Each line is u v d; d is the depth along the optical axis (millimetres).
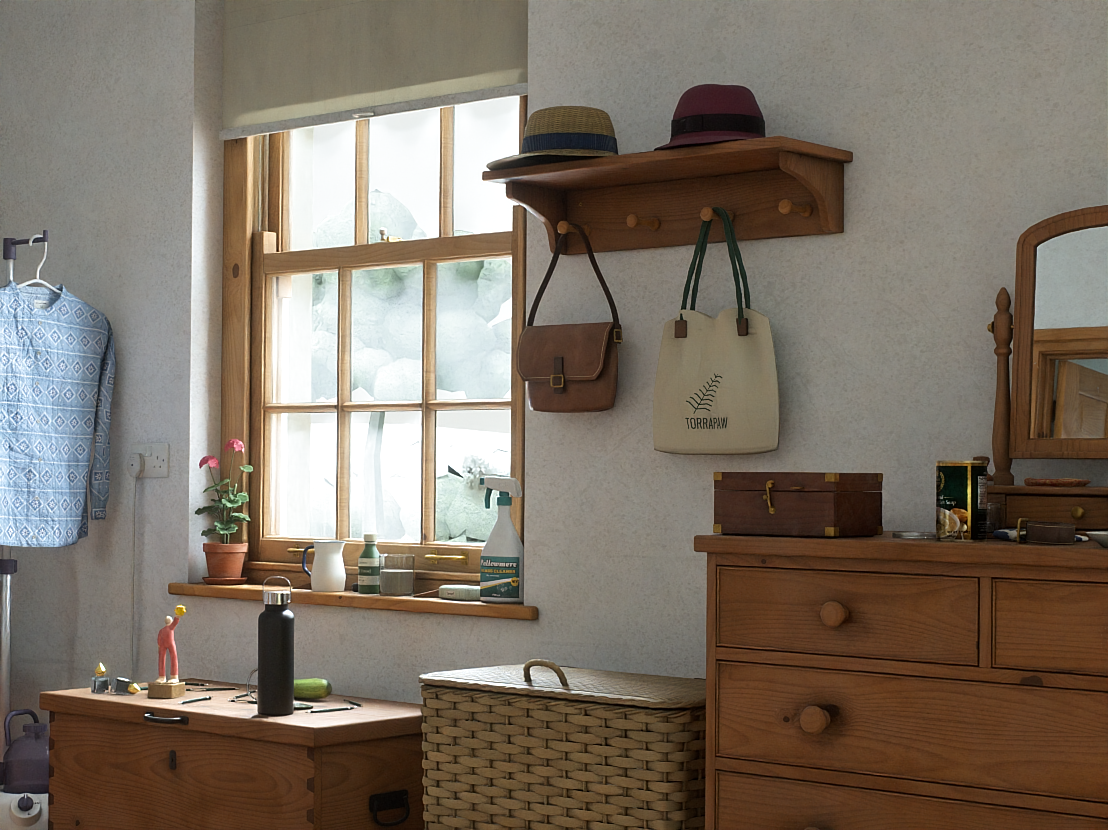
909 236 3726
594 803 3663
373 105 4738
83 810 4496
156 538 5117
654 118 4116
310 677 4739
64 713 4548
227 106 5075
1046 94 3554
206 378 5082
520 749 3779
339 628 4680
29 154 5502
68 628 5345
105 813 4445
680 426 3948
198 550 5058
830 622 3189
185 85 5081
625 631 4136
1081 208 3507
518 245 4462
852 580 3206
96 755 4470
